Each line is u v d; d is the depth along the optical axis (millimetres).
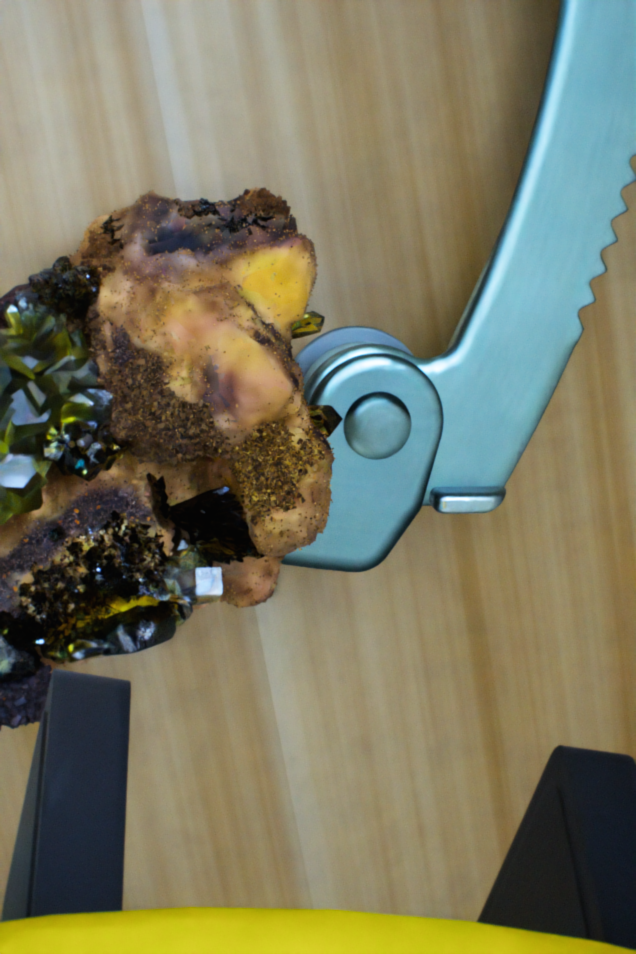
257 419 151
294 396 152
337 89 172
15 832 182
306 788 190
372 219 176
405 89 174
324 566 172
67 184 167
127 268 155
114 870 86
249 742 187
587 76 167
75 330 157
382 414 168
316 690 188
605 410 189
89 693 95
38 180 166
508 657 193
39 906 83
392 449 169
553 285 171
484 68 175
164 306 151
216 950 67
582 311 185
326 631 186
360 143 174
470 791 196
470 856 199
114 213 159
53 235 168
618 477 191
